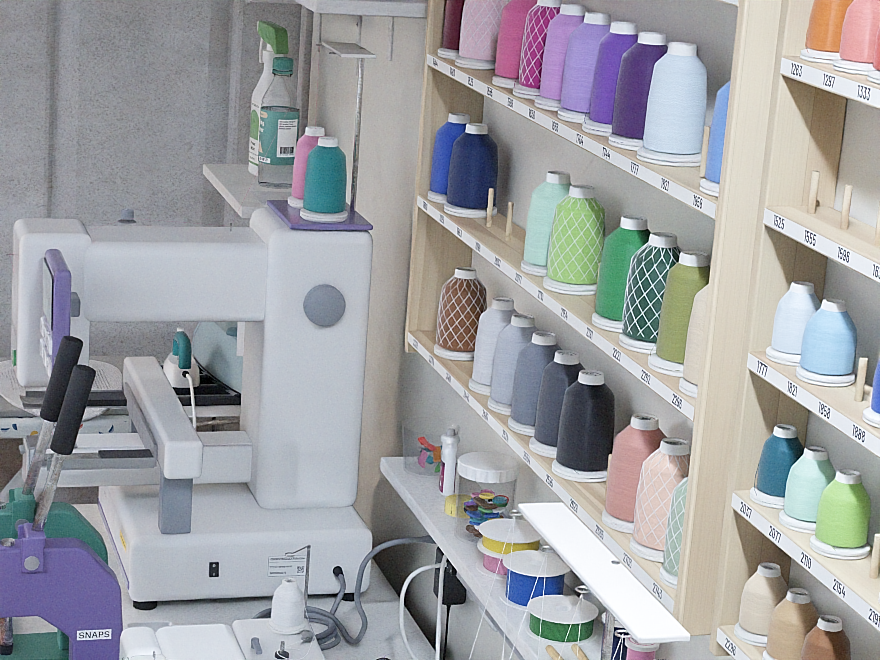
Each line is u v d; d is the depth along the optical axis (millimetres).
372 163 3147
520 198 2478
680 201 1818
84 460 2702
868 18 1560
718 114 1760
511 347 2320
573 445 2122
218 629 2003
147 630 1990
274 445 2844
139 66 3538
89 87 3527
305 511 2877
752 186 1732
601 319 2024
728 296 1753
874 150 1643
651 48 1956
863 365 1587
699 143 1907
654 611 1366
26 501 2518
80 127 3541
